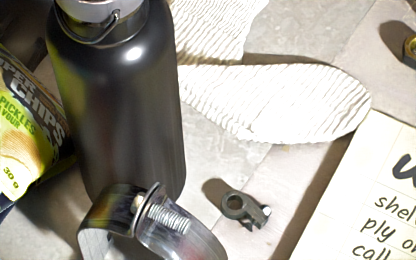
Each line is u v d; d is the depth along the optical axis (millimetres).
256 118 759
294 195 755
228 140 774
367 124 772
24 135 661
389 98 791
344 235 731
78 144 671
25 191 645
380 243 727
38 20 792
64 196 755
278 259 732
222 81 775
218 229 744
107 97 596
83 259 693
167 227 616
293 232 741
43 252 735
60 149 701
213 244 634
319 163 766
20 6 797
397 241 727
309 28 819
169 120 653
